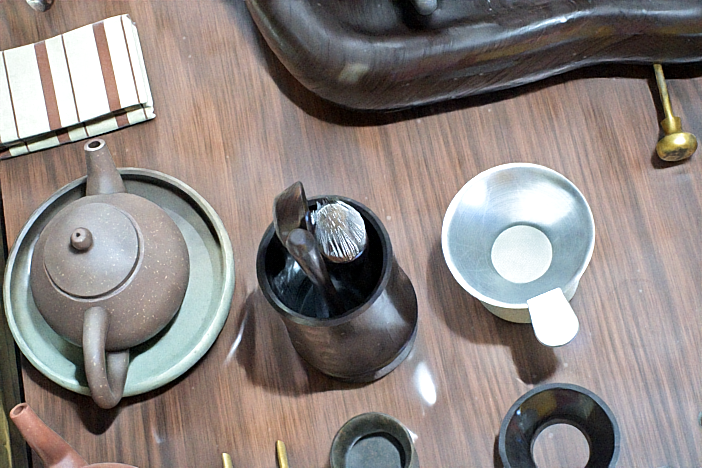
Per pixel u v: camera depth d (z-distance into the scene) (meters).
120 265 0.907
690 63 0.951
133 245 0.912
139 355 0.959
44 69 1.015
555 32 0.933
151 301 0.920
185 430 0.947
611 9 0.929
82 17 1.046
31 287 0.941
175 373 0.937
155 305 0.922
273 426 0.940
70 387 0.942
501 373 0.930
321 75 0.953
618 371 0.920
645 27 0.928
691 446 0.900
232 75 1.017
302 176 0.987
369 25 0.961
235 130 1.004
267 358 0.954
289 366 0.950
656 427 0.906
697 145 0.937
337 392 0.941
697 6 0.921
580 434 0.912
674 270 0.934
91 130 1.012
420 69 0.941
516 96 0.983
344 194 0.980
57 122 1.001
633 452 0.904
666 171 0.953
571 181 0.960
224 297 0.943
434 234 0.963
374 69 0.942
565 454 0.909
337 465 0.897
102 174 0.944
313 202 0.866
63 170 1.013
